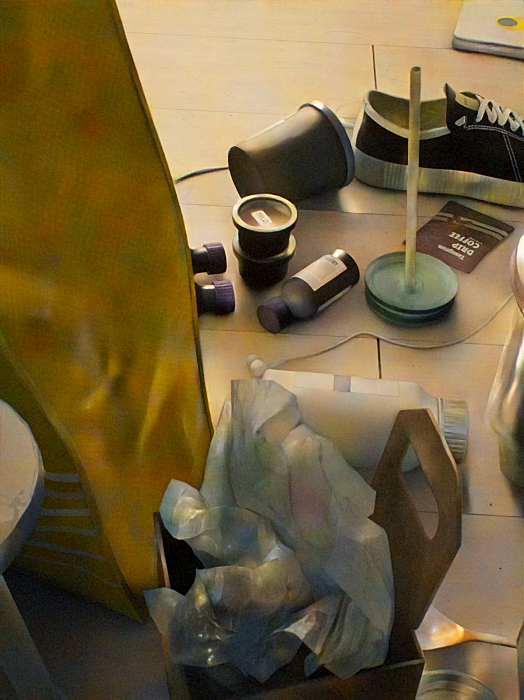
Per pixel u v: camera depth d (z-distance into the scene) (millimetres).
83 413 531
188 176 1024
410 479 740
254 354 816
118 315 559
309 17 1305
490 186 990
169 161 1043
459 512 422
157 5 1316
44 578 656
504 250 949
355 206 994
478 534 705
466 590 671
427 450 449
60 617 645
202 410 679
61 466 543
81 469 539
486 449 764
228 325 858
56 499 570
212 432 693
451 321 872
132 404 587
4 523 369
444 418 714
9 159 489
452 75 1202
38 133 503
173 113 1115
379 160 996
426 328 864
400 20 1308
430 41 1266
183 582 560
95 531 584
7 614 464
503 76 1204
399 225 973
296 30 1276
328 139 943
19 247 485
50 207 514
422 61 1226
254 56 1220
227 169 1036
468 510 720
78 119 517
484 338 857
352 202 999
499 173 980
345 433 707
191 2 1326
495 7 1308
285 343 844
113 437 569
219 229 959
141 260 564
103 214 535
